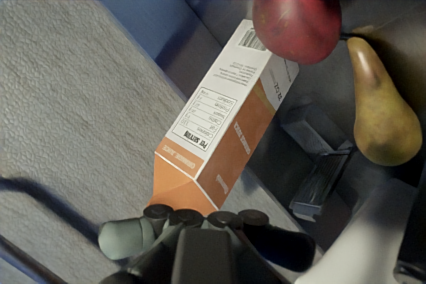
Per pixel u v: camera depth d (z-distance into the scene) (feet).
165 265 0.382
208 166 1.040
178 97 1.629
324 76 1.264
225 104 1.119
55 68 1.380
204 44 1.580
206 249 0.241
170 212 0.494
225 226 0.455
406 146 1.005
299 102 1.511
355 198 1.869
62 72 1.392
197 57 1.562
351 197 1.895
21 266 1.106
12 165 1.304
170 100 1.610
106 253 0.452
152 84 1.570
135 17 1.430
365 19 0.953
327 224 1.932
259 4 0.946
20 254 1.112
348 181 1.773
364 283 1.072
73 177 1.405
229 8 1.356
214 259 0.229
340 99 1.301
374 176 1.556
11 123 1.305
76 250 1.407
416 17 0.849
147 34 1.453
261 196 1.848
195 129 1.123
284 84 1.271
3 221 1.289
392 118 0.991
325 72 1.243
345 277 1.095
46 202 1.357
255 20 0.967
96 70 1.454
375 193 1.467
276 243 0.448
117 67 1.496
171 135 1.163
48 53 1.368
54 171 1.372
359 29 0.993
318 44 0.900
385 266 1.100
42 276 1.134
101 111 1.462
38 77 1.350
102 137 1.462
